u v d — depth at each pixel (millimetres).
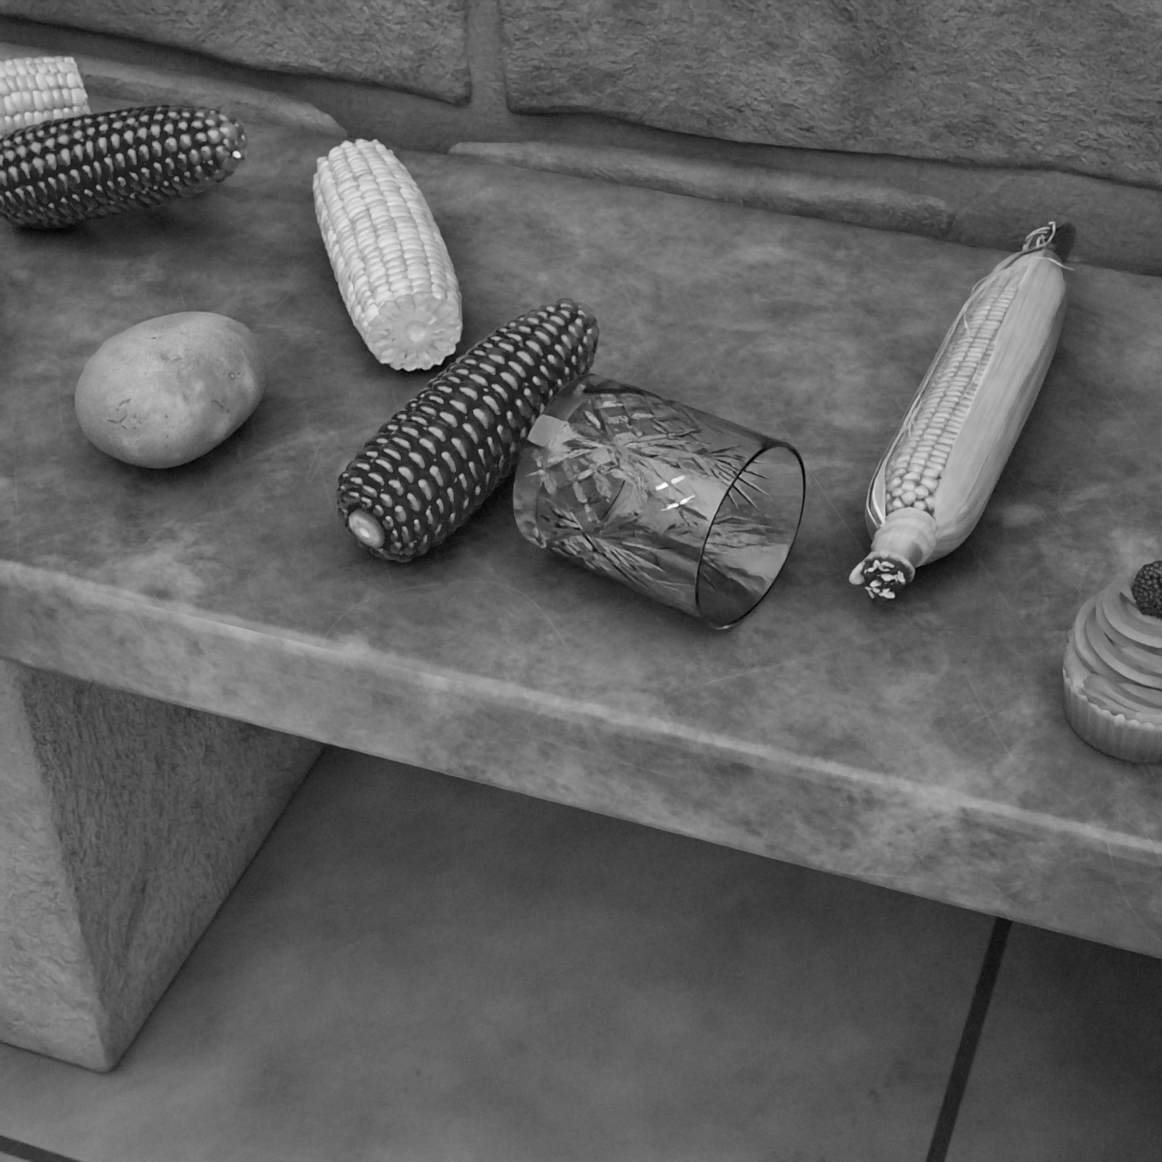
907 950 1327
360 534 888
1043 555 900
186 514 930
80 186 1067
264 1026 1289
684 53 1096
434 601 883
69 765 1127
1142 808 786
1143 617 780
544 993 1305
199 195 1144
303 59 1179
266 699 894
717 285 1067
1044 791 794
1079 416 976
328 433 975
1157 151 1039
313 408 991
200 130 1040
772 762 813
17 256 1099
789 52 1078
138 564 904
